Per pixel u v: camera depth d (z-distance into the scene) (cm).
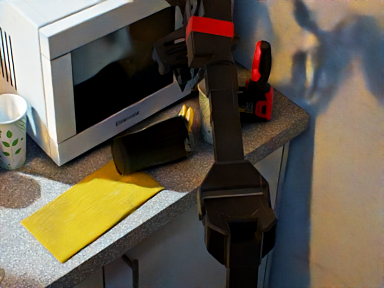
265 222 92.6
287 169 167.1
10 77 135.9
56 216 126.1
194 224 147.0
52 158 134.3
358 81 140.2
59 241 122.0
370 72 137.0
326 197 159.9
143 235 128.3
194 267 155.2
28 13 121.7
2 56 135.3
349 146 148.6
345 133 148.1
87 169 135.5
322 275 171.2
